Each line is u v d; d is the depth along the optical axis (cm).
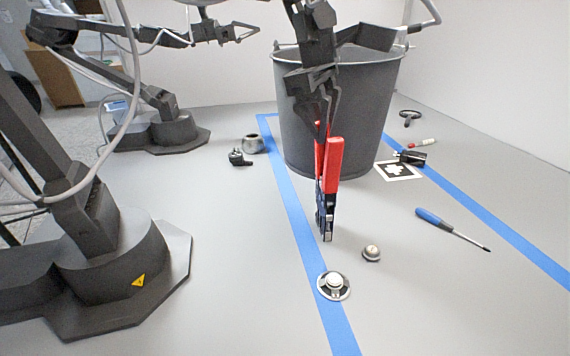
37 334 33.2
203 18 66.6
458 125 87.2
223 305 35.8
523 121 69.7
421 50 104.1
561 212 49.6
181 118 77.0
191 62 103.3
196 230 48.4
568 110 59.8
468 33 82.5
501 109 75.2
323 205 41.0
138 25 64.5
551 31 61.1
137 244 35.0
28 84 343.5
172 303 36.2
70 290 37.4
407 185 58.6
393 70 49.7
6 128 25.2
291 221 49.7
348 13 105.0
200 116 102.4
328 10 32.3
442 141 77.2
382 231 46.8
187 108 111.7
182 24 96.1
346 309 34.8
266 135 84.7
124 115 262.1
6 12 456.2
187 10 62.9
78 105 388.4
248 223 49.6
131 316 33.9
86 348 31.6
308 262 41.4
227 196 57.1
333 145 34.0
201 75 106.6
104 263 32.4
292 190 58.3
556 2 59.4
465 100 86.8
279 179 62.2
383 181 60.3
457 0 84.9
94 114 349.8
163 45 66.7
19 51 488.4
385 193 56.3
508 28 70.4
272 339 31.9
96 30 63.2
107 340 32.3
